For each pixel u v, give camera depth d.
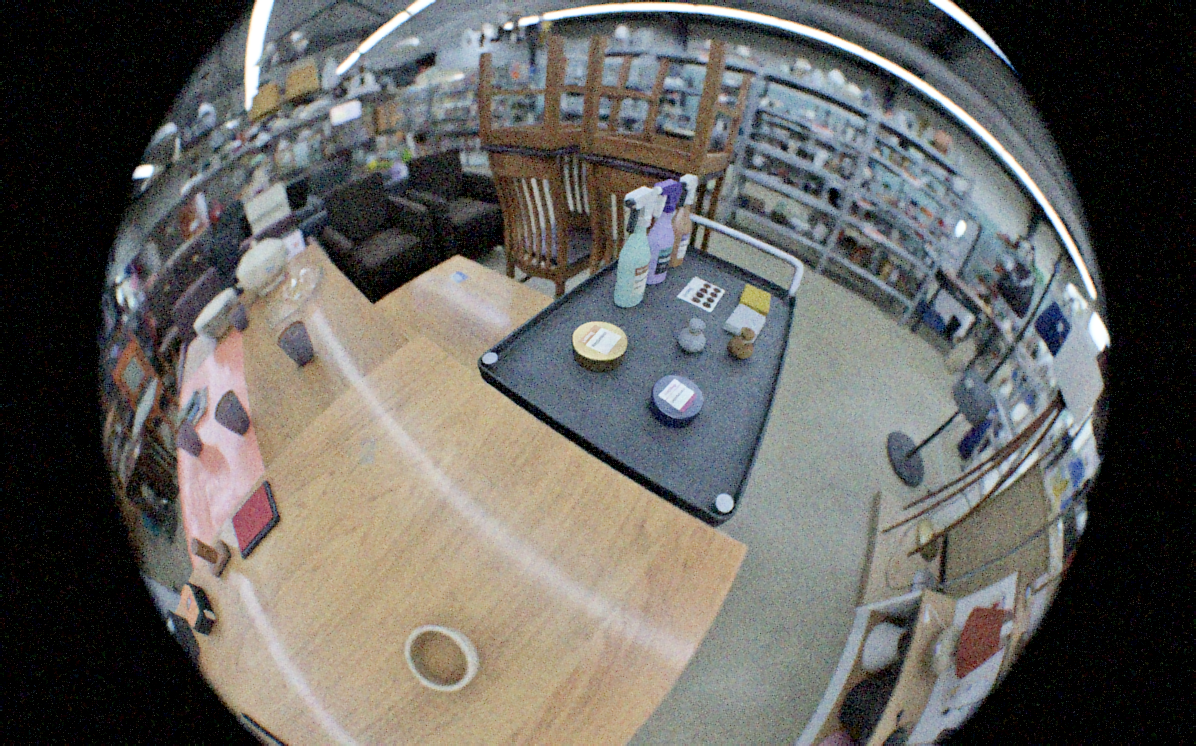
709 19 3.734
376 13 1.821
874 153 1.663
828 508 1.137
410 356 0.381
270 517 0.186
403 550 0.222
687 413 0.444
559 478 0.296
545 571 0.233
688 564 0.245
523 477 0.292
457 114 3.979
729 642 0.775
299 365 0.508
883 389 1.711
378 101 6.571
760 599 0.884
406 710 0.111
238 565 0.128
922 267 1.932
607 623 0.206
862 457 1.327
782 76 1.710
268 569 0.150
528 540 0.251
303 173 3.123
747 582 0.936
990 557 0.406
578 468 0.305
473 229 1.867
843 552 0.981
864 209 4.882
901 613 0.591
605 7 3.247
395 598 0.189
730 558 0.248
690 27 4.169
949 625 0.316
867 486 1.204
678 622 0.207
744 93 0.789
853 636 0.674
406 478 0.271
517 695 0.151
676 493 0.368
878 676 0.445
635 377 0.525
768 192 5.337
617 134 0.951
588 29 5.196
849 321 2.250
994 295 2.170
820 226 2.555
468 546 0.238
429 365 0.374
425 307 1.250
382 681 0.126
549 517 0.268
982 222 2.659
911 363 1.990
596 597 0.221
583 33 5.344
